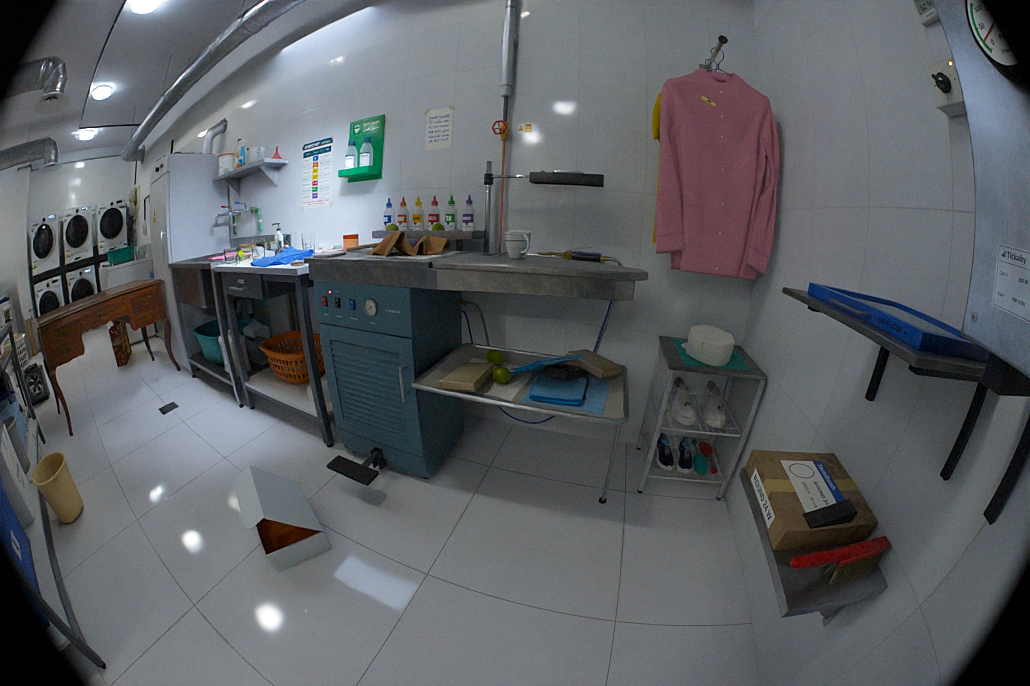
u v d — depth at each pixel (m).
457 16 1.291
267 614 0.607
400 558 0.955
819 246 0.753
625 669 0.592
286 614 0.635
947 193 0.229
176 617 0.412
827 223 0.701
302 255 1.402
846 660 0.211
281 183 1.855
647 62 1.149
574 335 1.588
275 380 1.675
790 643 0.418
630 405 1.603
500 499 1.279
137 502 0.730
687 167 1.058
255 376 1.685
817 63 0.573
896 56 0.241
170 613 0.409
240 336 1.690
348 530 1.029
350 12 1.402
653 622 0.730
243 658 0.426
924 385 0.312
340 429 1.388
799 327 0.865
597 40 1.174
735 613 0.690
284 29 1.538
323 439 1.464
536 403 1.078
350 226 1.777
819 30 0.493
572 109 1.306
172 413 1.411
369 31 1.418
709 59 0.977
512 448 1.612
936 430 0.256
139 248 2.420
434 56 1.380
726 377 1.429
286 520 0.813
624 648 0.659
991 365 0.078
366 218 1.733
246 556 0.780
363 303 1.130
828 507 0.410
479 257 1.146
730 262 1.105
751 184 1.001
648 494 1.294
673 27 1.056
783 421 0.884
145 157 2.623
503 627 0.746
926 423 0.287
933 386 0.285
